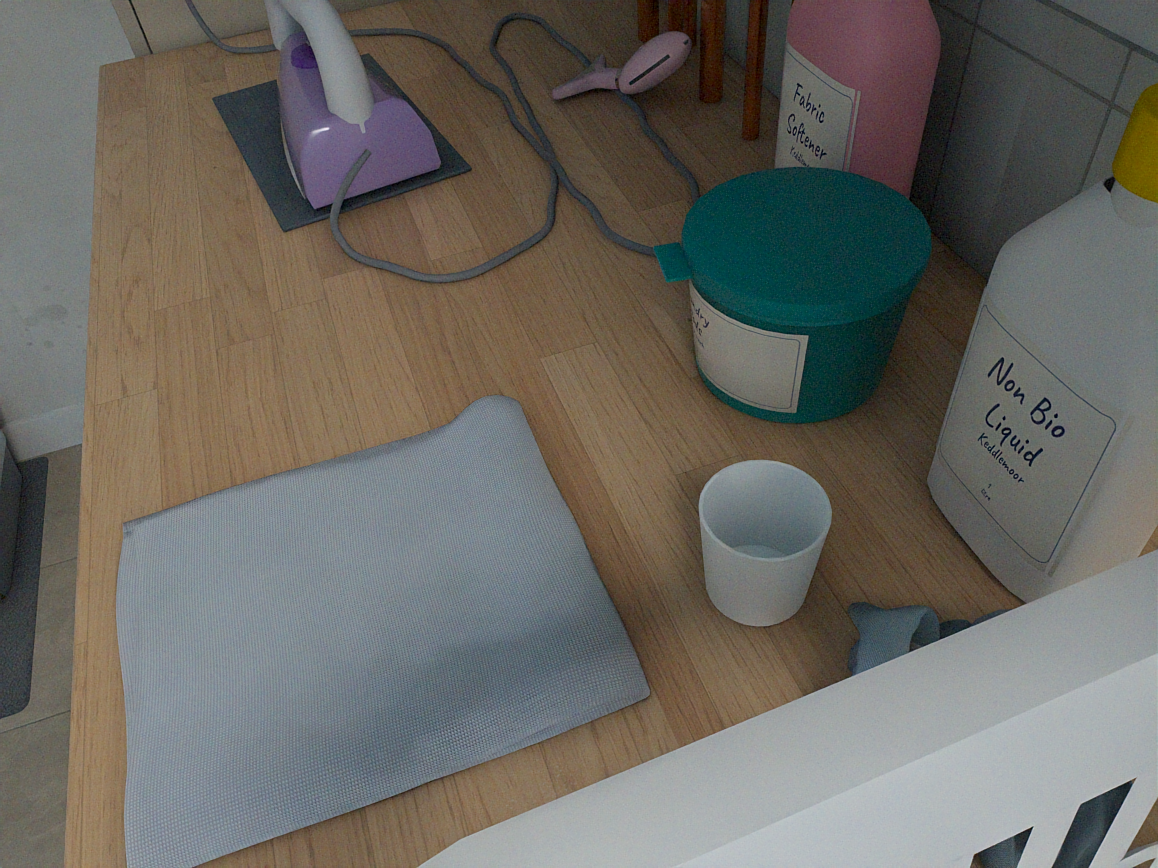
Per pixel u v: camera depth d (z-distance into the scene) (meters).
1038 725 0.168
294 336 0.657
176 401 0.619
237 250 0.740
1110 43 0.485
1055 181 0.550
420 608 0.481
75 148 1.548
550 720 0.427
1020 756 0.174
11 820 1.376
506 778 0.420
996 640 0.173
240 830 0.407
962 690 0.167
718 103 0.843
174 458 0.582
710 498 0.453
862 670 0.397
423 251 0.717
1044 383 0.389
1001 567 0.460
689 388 0.587
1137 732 0.188
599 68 0.870
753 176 0.568
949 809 0.176
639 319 0.639
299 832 0.411
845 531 0.500
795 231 0.525
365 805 0.414
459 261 0.704
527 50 0.955
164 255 0.744
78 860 0.410
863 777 0.158
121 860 0.409
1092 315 0.357
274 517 0.531
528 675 0.438
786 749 0.162
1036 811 0.193
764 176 0.567
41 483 1.854
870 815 0.165
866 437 0.546
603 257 0.692
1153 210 0.333
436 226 0.740
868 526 0.501
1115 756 0.191
